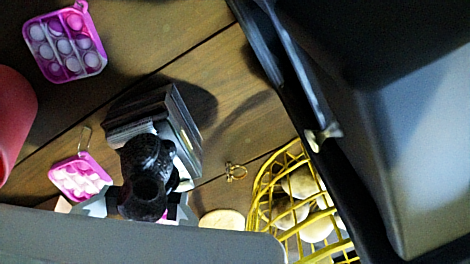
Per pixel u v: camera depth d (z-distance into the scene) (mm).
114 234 159
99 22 238
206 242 165
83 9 223
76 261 139
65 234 153
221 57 268
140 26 244
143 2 232
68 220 162
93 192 356
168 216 212
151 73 277
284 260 162
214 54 266
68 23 226
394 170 74
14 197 361
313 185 323
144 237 161
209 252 159
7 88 227
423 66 55
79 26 229
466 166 77
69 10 222
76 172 332
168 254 153
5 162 205
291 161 354
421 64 56
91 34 232
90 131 305
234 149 340
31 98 259
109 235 158
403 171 75
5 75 234
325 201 219
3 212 157
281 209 364
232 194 389
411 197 83
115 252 148
